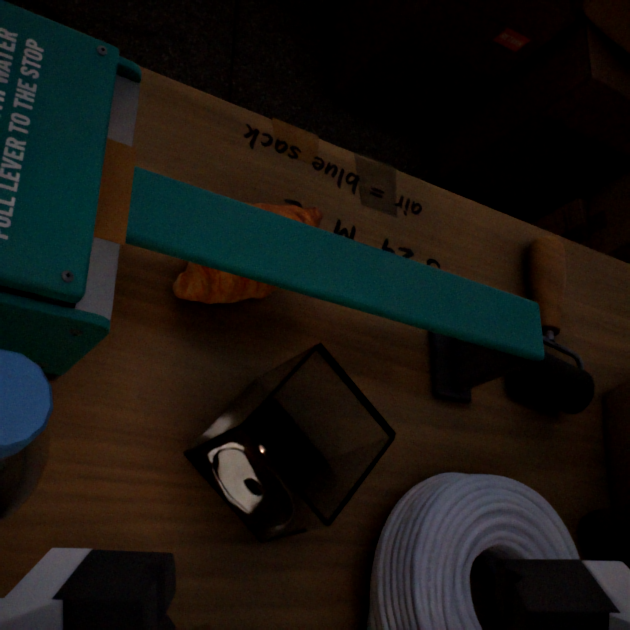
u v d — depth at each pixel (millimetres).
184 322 543
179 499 499
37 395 246
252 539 516
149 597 88
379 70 1872
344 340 614
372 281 521
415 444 618
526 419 695
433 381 646
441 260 705
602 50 1745
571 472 704
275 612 508
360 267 520
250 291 560
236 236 474
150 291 537
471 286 572
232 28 1865
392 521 550
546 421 709
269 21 1941
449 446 636
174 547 487
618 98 1739
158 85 599
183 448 512
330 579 538
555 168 1969
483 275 729
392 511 562
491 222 761
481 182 2035
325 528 549
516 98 1874
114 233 426
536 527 580
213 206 472
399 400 624
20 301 378
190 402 525
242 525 516
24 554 439
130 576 91
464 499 552
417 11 1720
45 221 383
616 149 1891
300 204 636
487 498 562
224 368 548
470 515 548
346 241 521
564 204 2050
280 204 625
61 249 383
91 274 411
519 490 584
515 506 572
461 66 1867
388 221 685
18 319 390
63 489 462
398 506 559
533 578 92
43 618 83
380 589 523
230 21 1869
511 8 1702
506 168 1978
